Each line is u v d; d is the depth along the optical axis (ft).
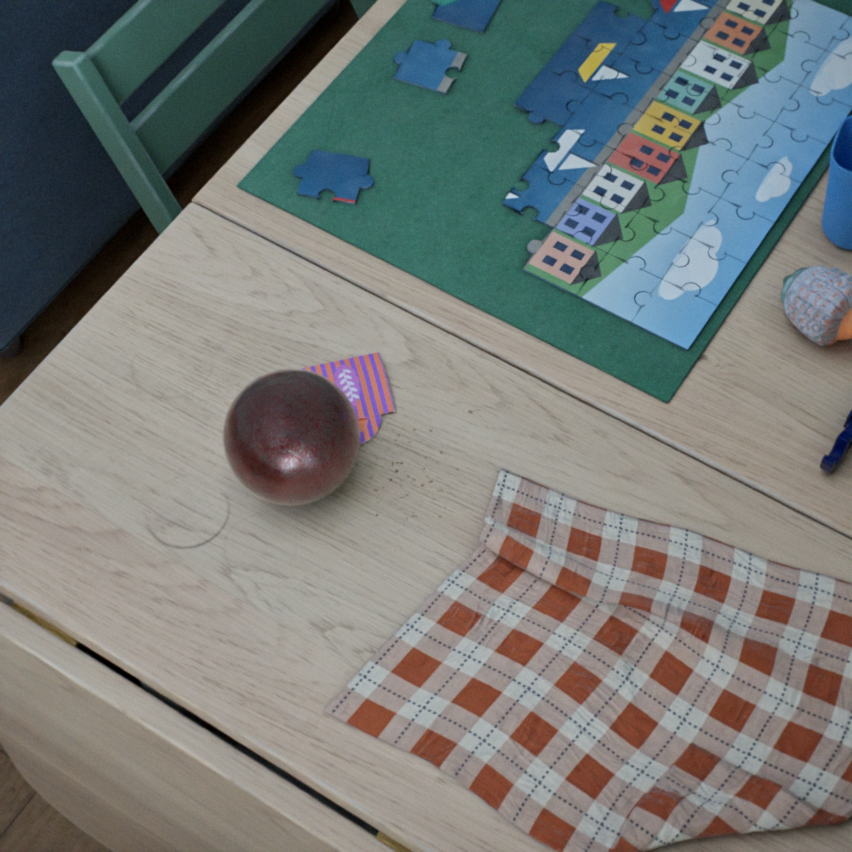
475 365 4.262
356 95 4.759
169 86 5.300
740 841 3.577
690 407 4.176
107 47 5.058
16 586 3.934
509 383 4.231
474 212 4.518
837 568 3.932
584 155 4.613
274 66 7.908
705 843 3.576
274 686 3.787
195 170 7.878
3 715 4.707
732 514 4.015
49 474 4.102
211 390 4.231
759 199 4.519
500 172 4.594
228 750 3.781
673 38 4.857
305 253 4.461
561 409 4.186
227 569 3.952
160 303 4.384
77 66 4.910
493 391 4.218
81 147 6.737
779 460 4.088
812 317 4.173
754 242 4.438
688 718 3.726
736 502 4.033
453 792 3.645
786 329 4.304
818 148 4.616
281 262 4.453
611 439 4.135
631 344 4.272
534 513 4.010
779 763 3.664
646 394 4.199
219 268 4.445
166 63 7.009
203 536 4.001
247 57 5.499
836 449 4.047
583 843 3.567
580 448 4.122
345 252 4.460
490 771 3.660
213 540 3.995
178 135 5.335
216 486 4.077
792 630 3.840
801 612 3.865
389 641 3.834
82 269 7.563
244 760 3.767
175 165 7.480
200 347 4.305
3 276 6.694
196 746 3.787
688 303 4.331
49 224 6.808
